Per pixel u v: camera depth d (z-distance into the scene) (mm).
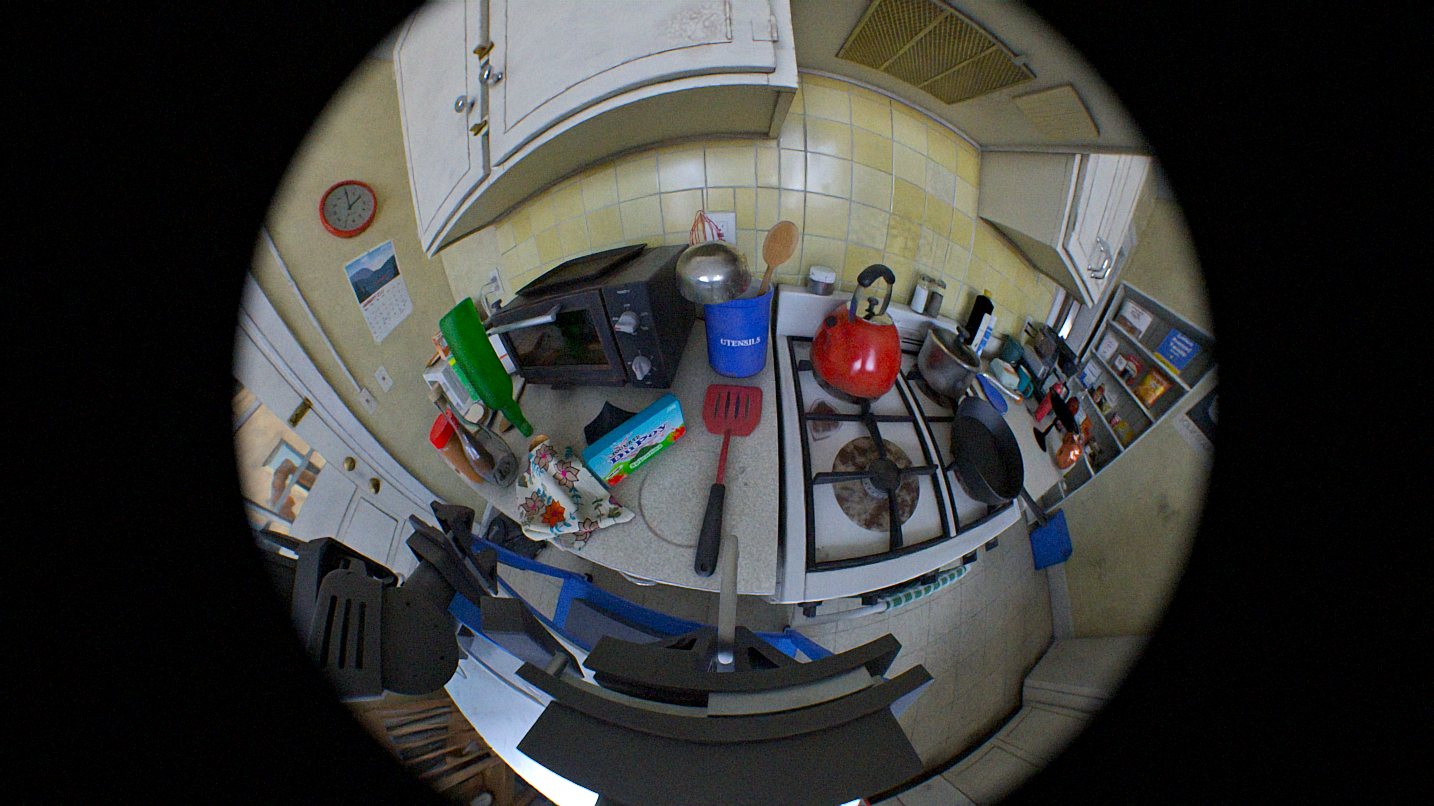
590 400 431
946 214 288
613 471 293
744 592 209
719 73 72
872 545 244
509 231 415
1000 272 304
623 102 96
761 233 472
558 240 478
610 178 366
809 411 423
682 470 329
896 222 371
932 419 373
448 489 536
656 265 333
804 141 281
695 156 338
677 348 447
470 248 408
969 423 322
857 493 305
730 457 343
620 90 74
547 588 708
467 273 487
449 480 560
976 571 519
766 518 276
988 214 185
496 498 260
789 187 379
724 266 210
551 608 624
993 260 295
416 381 382
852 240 442
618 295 293
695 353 522
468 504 663
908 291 496
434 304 430
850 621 631
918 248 398
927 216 322
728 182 387
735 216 450
